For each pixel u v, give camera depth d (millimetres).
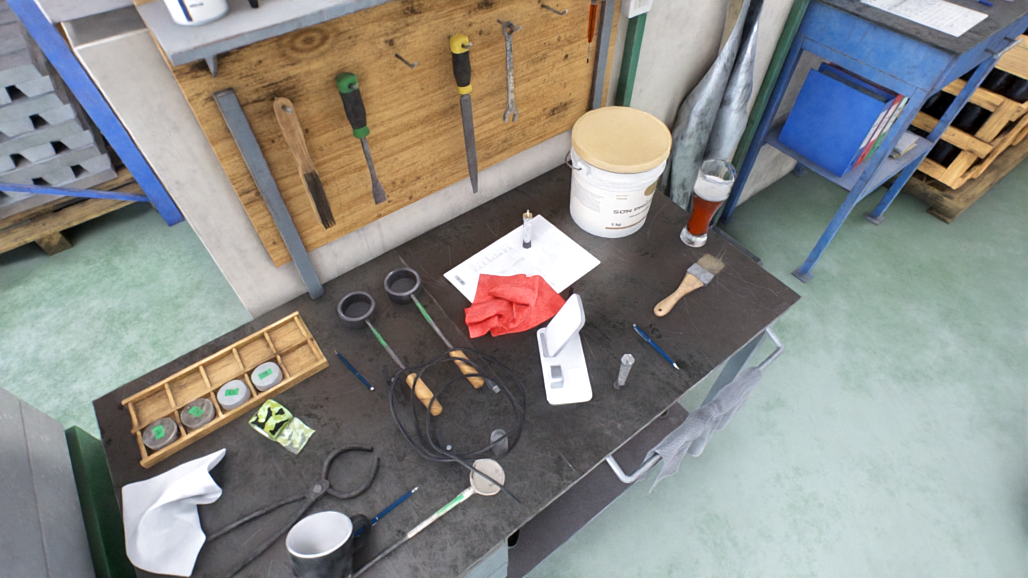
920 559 1578
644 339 1101
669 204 1358
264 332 1086
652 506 1673
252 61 788
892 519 1649
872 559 1577
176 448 939
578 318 979
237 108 804
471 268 1220
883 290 2225
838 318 2133
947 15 1604
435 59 981
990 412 1877
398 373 998
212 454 932
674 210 1344
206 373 1036
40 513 797
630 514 1658
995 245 2392
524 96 1184
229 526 856
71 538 833
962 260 2334
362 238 1181
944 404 1896
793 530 1628
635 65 1332
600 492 1536
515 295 1127
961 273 2286
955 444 1802
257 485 909
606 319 1132
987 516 1656
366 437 965
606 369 1056
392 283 1176
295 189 974
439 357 1072
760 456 1775
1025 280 2262
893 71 1620
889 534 1621
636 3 1177
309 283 1125
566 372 1038
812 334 2084
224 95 781
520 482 915
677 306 1154
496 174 1322
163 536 847
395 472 925
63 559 788
